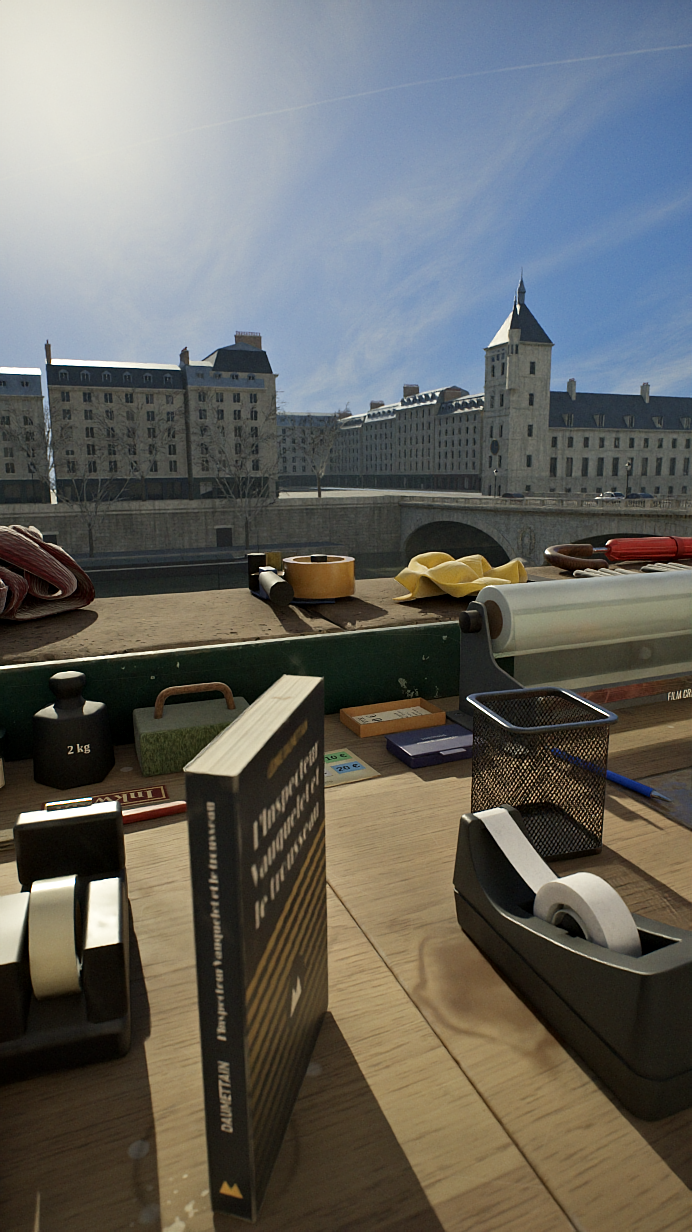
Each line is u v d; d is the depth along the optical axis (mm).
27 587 867
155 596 1069
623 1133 288
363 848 511
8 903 353
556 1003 334
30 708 671
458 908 417
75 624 870
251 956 239
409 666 823
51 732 604
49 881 344
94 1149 283
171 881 472
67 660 685
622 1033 294
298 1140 286
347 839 524
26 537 904
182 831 538
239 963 232
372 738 724
